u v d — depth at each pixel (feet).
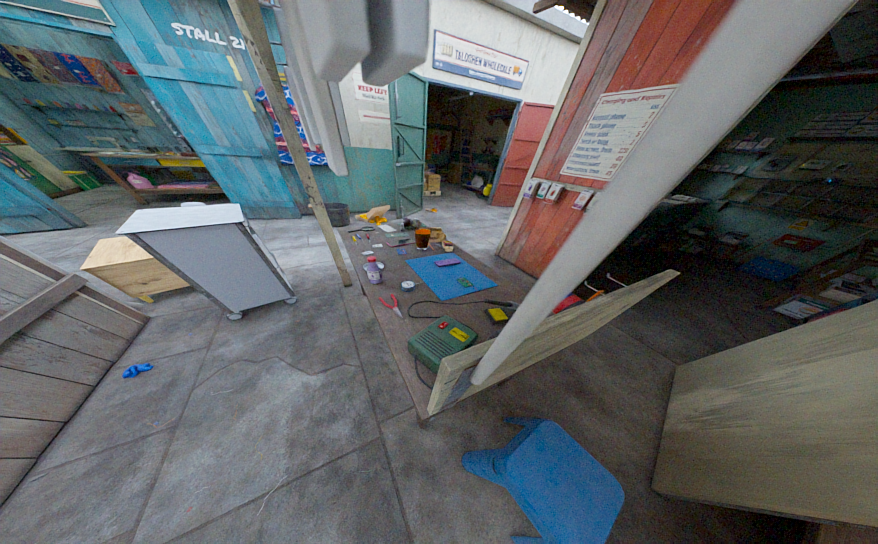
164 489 2.465
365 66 0.415
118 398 3.237
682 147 0.181
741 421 2.574
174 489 2.471
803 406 2.226
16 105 11.455
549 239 6.272
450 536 2.318
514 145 13.166
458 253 3.652
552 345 1.372
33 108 11.712
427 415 1.427
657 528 2.478
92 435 2.839
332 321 4.909
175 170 15.702
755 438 2.320
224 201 12.383
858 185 6.950
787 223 8.259
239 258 3.936
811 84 7.096
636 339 5.111
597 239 0.261
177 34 6.095
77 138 12.984
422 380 1.595
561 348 1.889
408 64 0.326
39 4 5.056
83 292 3.614
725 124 0.168
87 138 12.548
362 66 0.429
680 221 10.582
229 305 4.433
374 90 8.741
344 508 2.438
